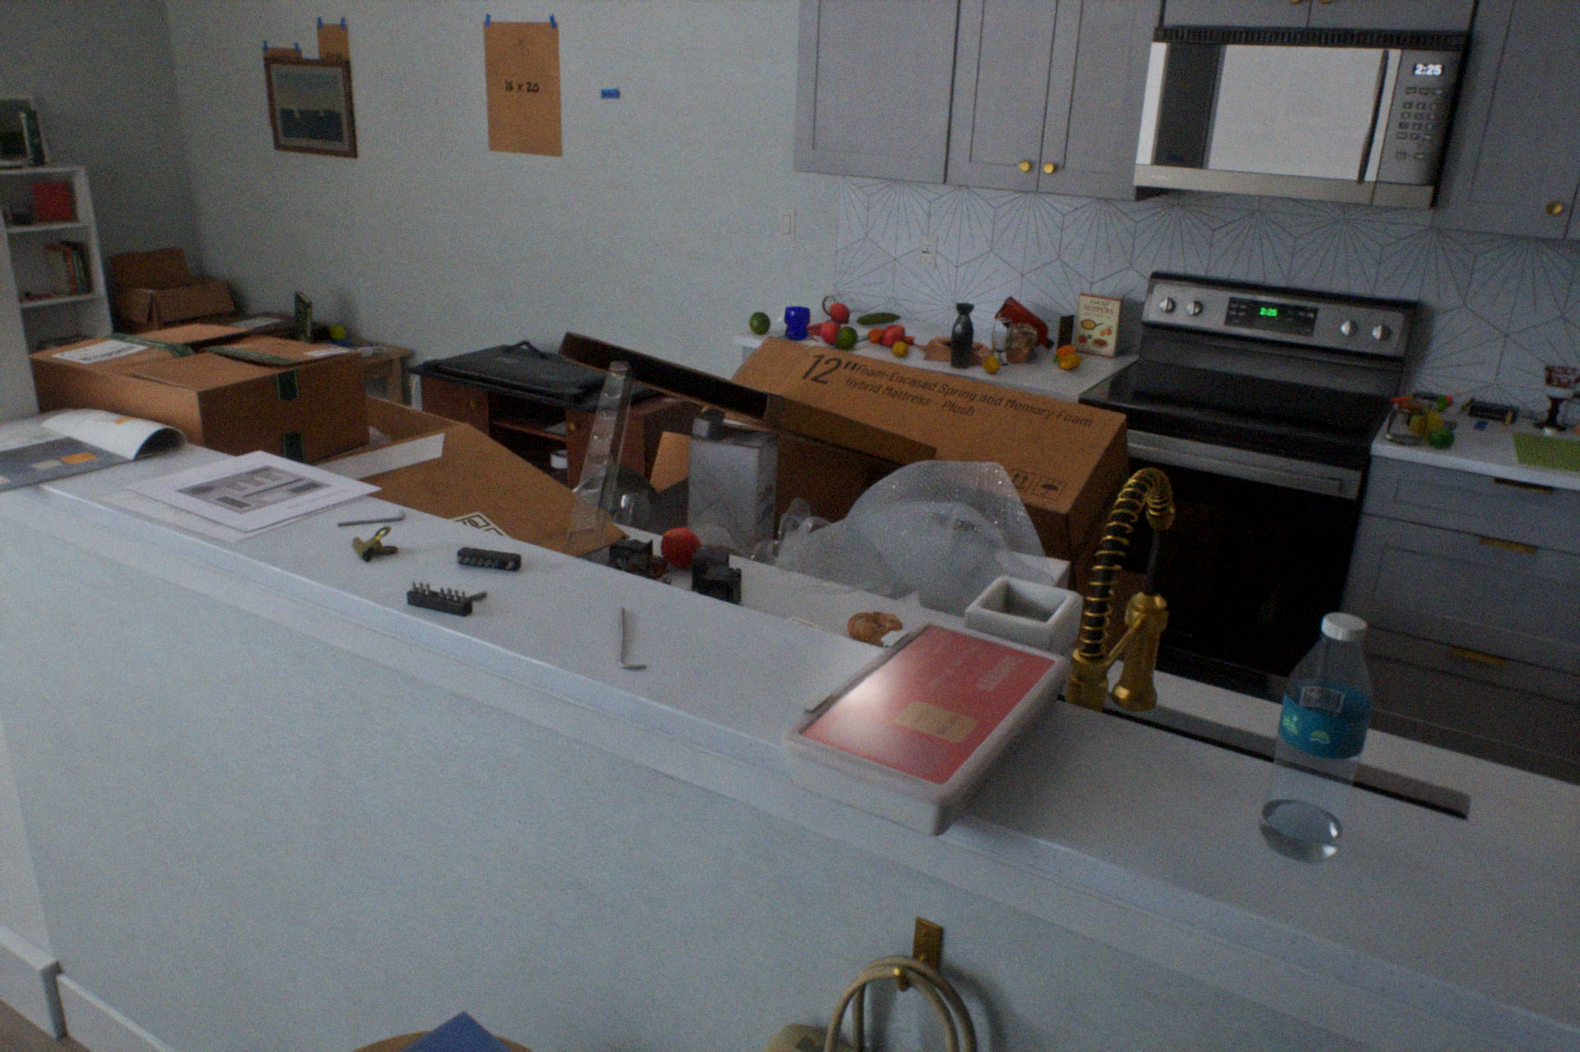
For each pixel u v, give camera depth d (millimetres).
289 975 1801
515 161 5107
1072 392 3453
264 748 1657
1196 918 945
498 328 5432
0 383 1951
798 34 4275
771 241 4571
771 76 4376
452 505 2128
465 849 1483
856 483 3004
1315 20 3153
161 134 6098
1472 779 1594
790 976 1252
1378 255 3522
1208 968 976
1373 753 1646
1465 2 2976
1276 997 952
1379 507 3128
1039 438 3126
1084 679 1212
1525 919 927
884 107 3843
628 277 4971
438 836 1505
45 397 2094
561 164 4985
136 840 1936
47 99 5607
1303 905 933
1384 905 937
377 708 1495
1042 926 1070
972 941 1115
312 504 1658
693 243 4757
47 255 5609
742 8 4359
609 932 1384
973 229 4139
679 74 4573
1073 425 3127
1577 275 3286
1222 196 3696
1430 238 3442
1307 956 906
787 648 1310
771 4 4296
